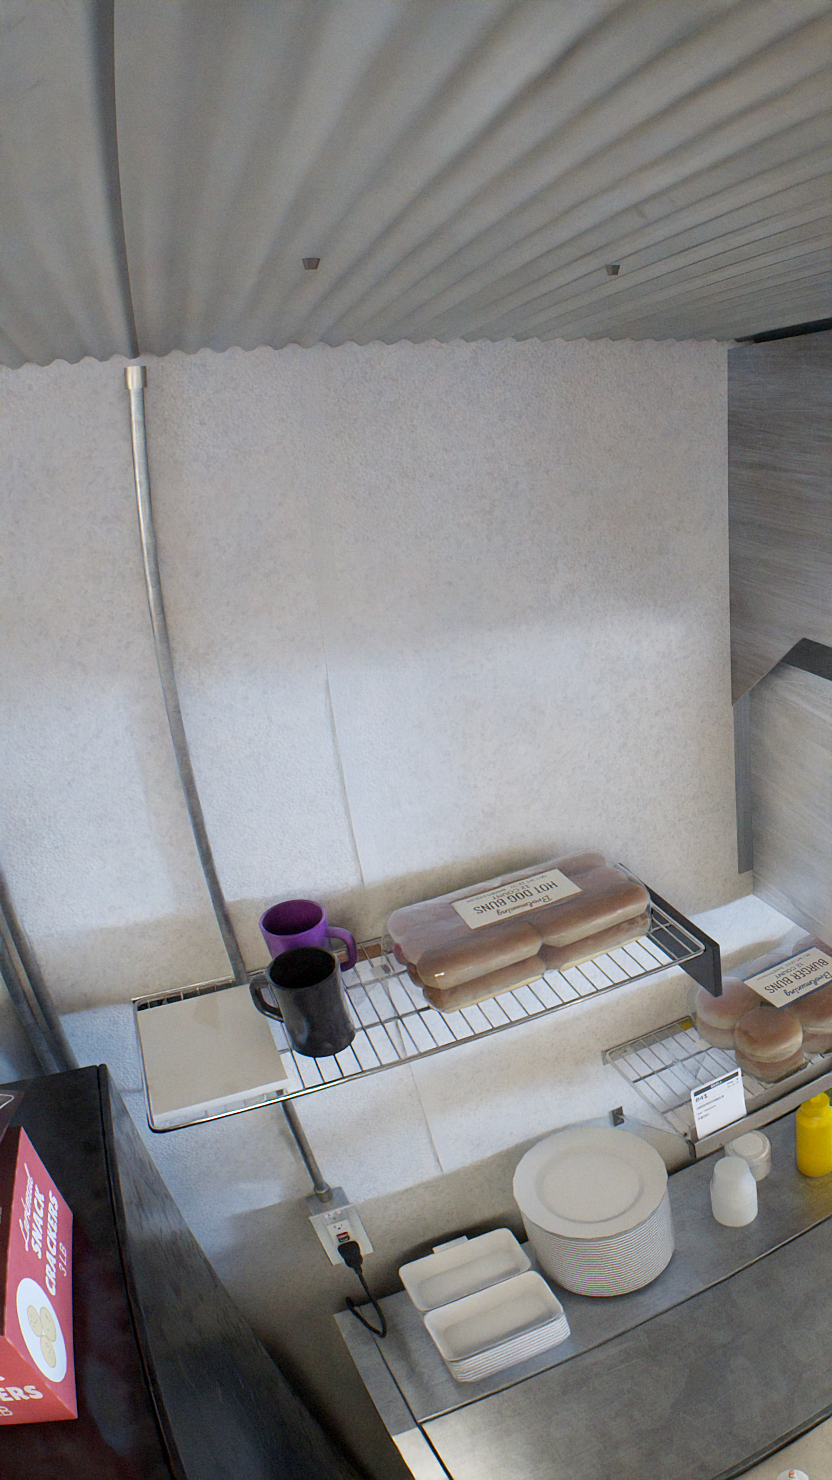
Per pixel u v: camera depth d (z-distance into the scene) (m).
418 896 1.052
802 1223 1.240
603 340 1.117
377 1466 1.030
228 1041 0.767
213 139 0.314
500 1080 1.158
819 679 1.222
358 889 0.998
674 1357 0.996
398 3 0.233
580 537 1.141
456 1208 1.121
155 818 0.826
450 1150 1.108
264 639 0.896
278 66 0.256
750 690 1.350
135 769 0.808
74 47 0.201
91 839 0.776
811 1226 1.236
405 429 0.972
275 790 0.920
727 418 1.259
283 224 0.440
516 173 0.440
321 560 0.926
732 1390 0.976
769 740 1.330
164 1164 0.827
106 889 0.789
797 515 1.166
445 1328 0.912
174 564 0.819
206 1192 0.864
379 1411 0.796
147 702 0.813
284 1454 0.527
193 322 0.649
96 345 0.655
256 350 0.845
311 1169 0.948
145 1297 0.422
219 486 0.842
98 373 0.736
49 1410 0.278
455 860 1.082
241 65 0.254
